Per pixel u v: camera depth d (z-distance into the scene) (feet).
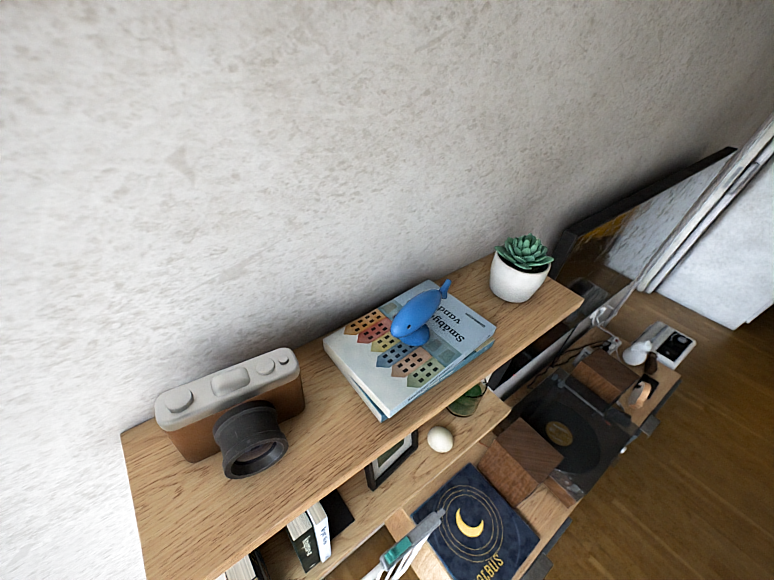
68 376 0.946
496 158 1.570
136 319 0.967
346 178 1.127
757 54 2.960
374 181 1.208
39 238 0.735
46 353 0.877
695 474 6.135
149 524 0.983
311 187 1.066
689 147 3.428
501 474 4.042
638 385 5.523
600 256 2.855
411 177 1.308
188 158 0.814
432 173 1.366
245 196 0.954
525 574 3.721
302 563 1.657
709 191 5.551
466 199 1.614
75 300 0.845
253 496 1.048
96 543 1.431
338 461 1.140
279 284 1.217
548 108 1.590
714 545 5.371
